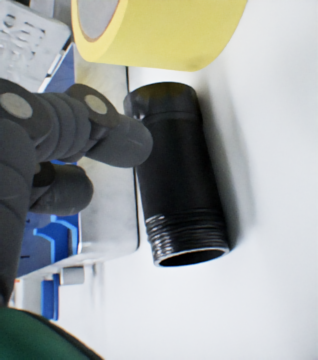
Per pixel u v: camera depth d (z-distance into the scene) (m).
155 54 0.229
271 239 0.193
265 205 0.198
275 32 0.200
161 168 0.216
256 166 0.205
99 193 0.302
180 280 0.255
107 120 0.168
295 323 0.178
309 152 0.178
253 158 0.207
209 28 0.221
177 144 0.221
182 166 0.216
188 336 0.244
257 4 0.212
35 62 0.372
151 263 0.287
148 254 0.291
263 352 0.192
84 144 0.163
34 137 0.133
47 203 0.175
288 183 0.187
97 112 0.167
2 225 0.104
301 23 0.187
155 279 0.281
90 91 0.174
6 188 0.111
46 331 0.084
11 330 0.082
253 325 0.199
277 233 0.190
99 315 0.357
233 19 0.222
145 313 0.289
